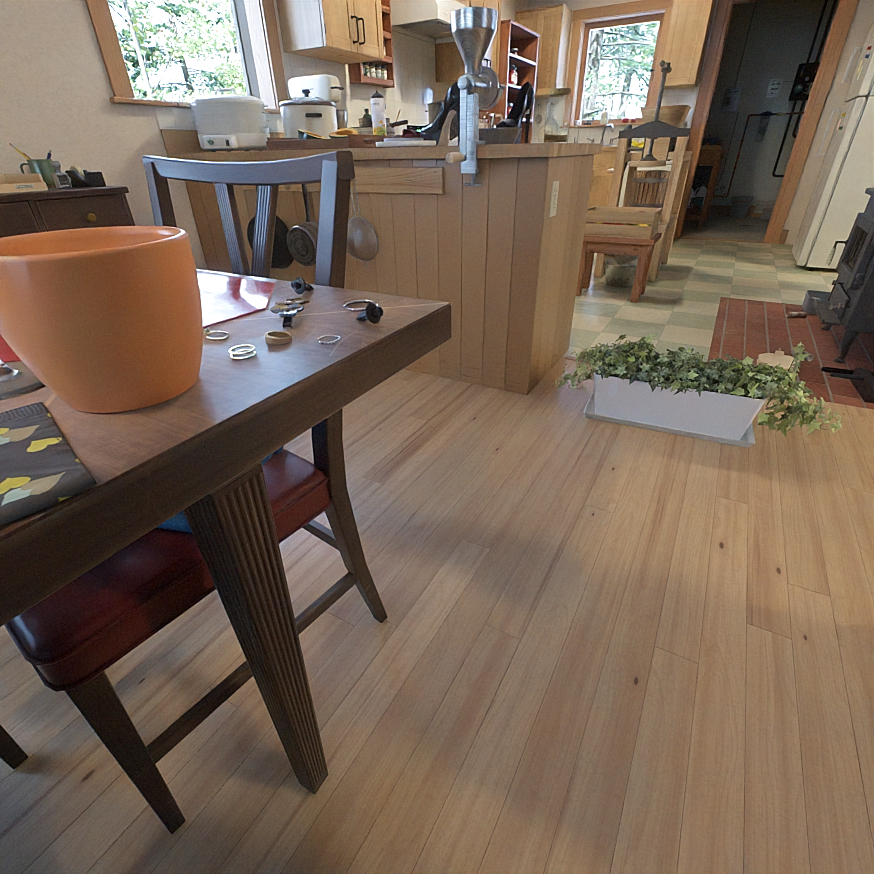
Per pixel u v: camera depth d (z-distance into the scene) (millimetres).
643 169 4718
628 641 1003
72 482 231
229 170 729
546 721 866
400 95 3695
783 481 1470
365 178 1901
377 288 2145
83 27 1930
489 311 1924
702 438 1686
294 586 1148
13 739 799
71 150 1993
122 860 706
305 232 2056
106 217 1829
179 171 796
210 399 324
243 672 757
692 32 4359
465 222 1803
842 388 2020
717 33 4496
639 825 731
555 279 1966
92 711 559
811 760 803
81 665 526
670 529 1295
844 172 3523
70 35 1901
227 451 304
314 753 730
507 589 1128
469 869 689
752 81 6319
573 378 1928
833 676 929
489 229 1771
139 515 262
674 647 989
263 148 2349
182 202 2445
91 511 239
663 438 1700
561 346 2326
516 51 4791
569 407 1918
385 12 3216
